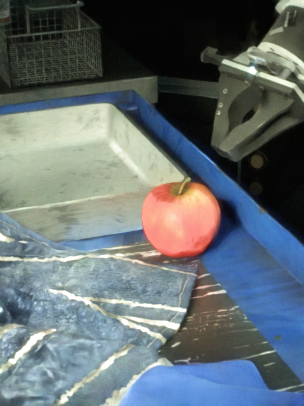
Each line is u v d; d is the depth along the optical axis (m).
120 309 0.786
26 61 1.353
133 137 1.073
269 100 0.871
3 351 0.675
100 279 0.816
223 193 0.972
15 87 1.360
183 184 0.868
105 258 0.835
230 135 0.879
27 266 0.848
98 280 0.815
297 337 0.750
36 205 0.878
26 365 0.664
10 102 1.348
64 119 1.136
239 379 0.675
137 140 1.060
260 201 2.866
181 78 2.858
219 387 0.654
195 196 0.852
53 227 0.896
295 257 0.831
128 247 0.897
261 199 2.863
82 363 0.668
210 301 0.802
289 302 0.799
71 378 0.655
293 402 0.654
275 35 0.884
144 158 1.041
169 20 5.189
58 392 0.643
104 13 5.379
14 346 0.678
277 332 0.757
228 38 4.126
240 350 0.734
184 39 4.144
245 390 0.657
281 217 2.888
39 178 1.055
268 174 2.829
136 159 1.068
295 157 3.142
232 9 3.971
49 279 0.831
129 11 5.407
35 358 0.669
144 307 0.787
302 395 0.659
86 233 0.910
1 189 1.030
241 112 0.908
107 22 5.185
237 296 0.810
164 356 0.729
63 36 1.599
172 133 1.098
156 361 0.684
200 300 0.804
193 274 0.822
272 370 0.708
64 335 0.686
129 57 1.494
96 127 1.150
